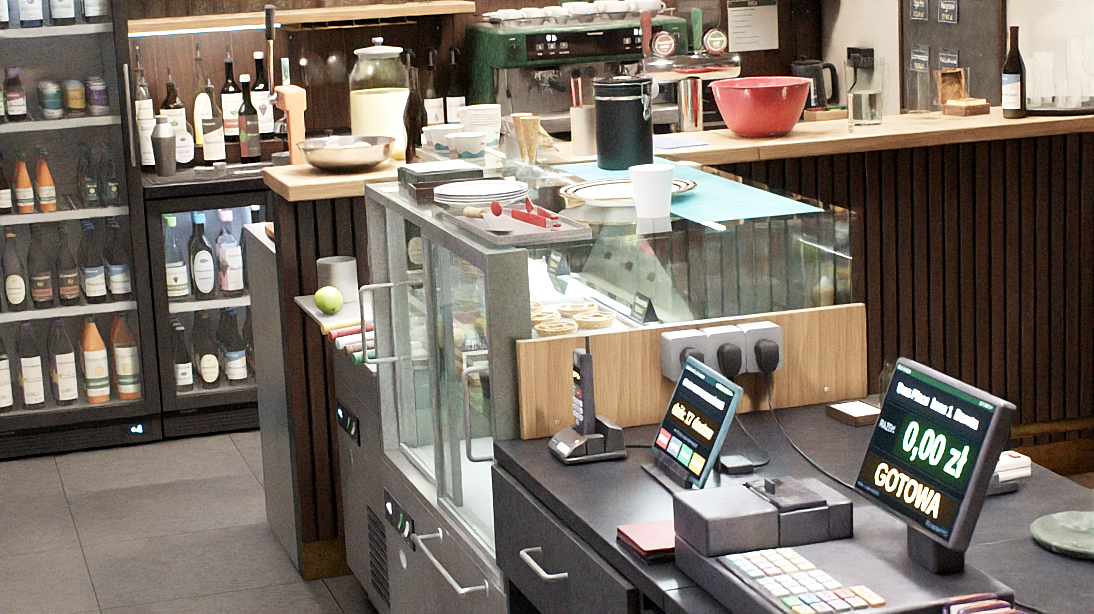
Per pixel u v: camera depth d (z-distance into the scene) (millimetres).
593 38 7629
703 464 3213
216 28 7479
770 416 3679
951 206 6184
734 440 3534
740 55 8364
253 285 6166
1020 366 6356
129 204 7161
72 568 6018
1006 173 6219
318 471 5757
